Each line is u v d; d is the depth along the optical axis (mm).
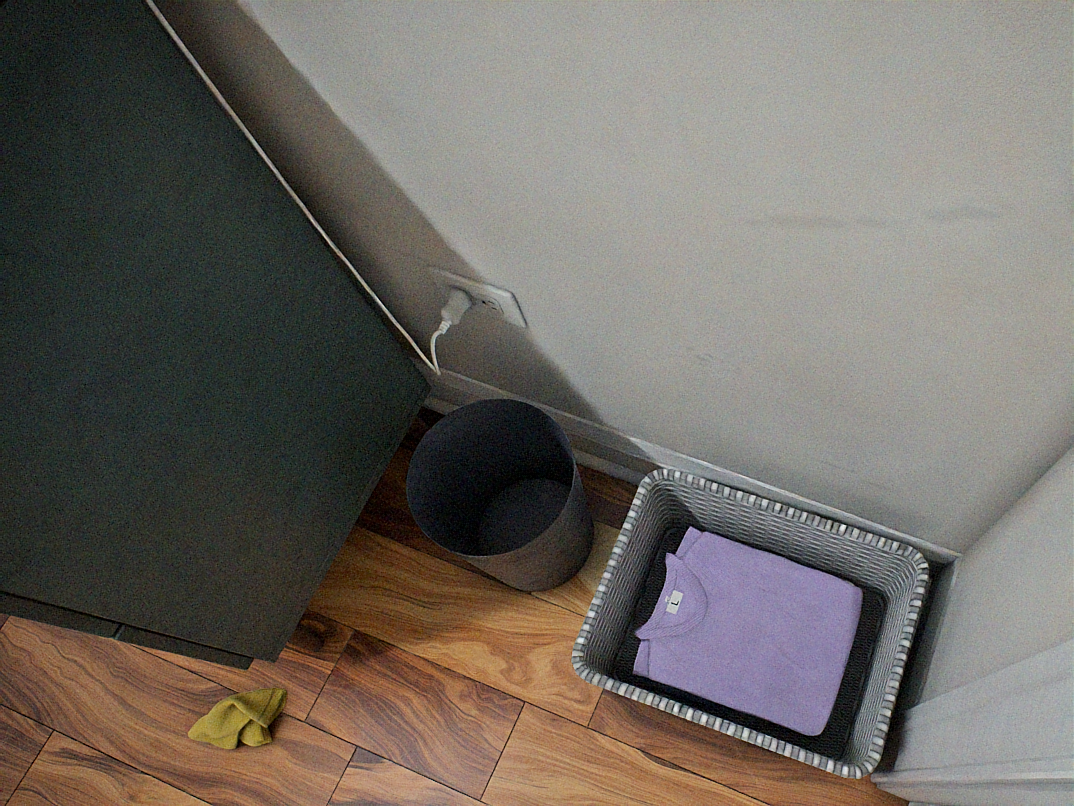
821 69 475
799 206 589
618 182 645
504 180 703
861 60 459
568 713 1158
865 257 613
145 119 636
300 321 879
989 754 622
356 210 859
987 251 558
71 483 684
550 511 1228
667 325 828
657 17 485
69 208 604
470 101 623
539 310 910
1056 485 749
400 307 1059
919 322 661
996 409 735
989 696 657
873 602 1194
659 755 1135
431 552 1248
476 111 632
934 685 972
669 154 592
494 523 1224
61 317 627
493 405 1046
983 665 777
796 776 1121
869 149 516
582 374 1030
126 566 769
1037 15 398
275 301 834
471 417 1058
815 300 689
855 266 627
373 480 1124
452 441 1072
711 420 1006
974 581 958
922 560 1013
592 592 1219
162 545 803
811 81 485
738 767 1127
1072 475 708
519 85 586
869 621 1184
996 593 829
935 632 1061
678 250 699
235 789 1134
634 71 532
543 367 1059
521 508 1231
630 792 1119
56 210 595
